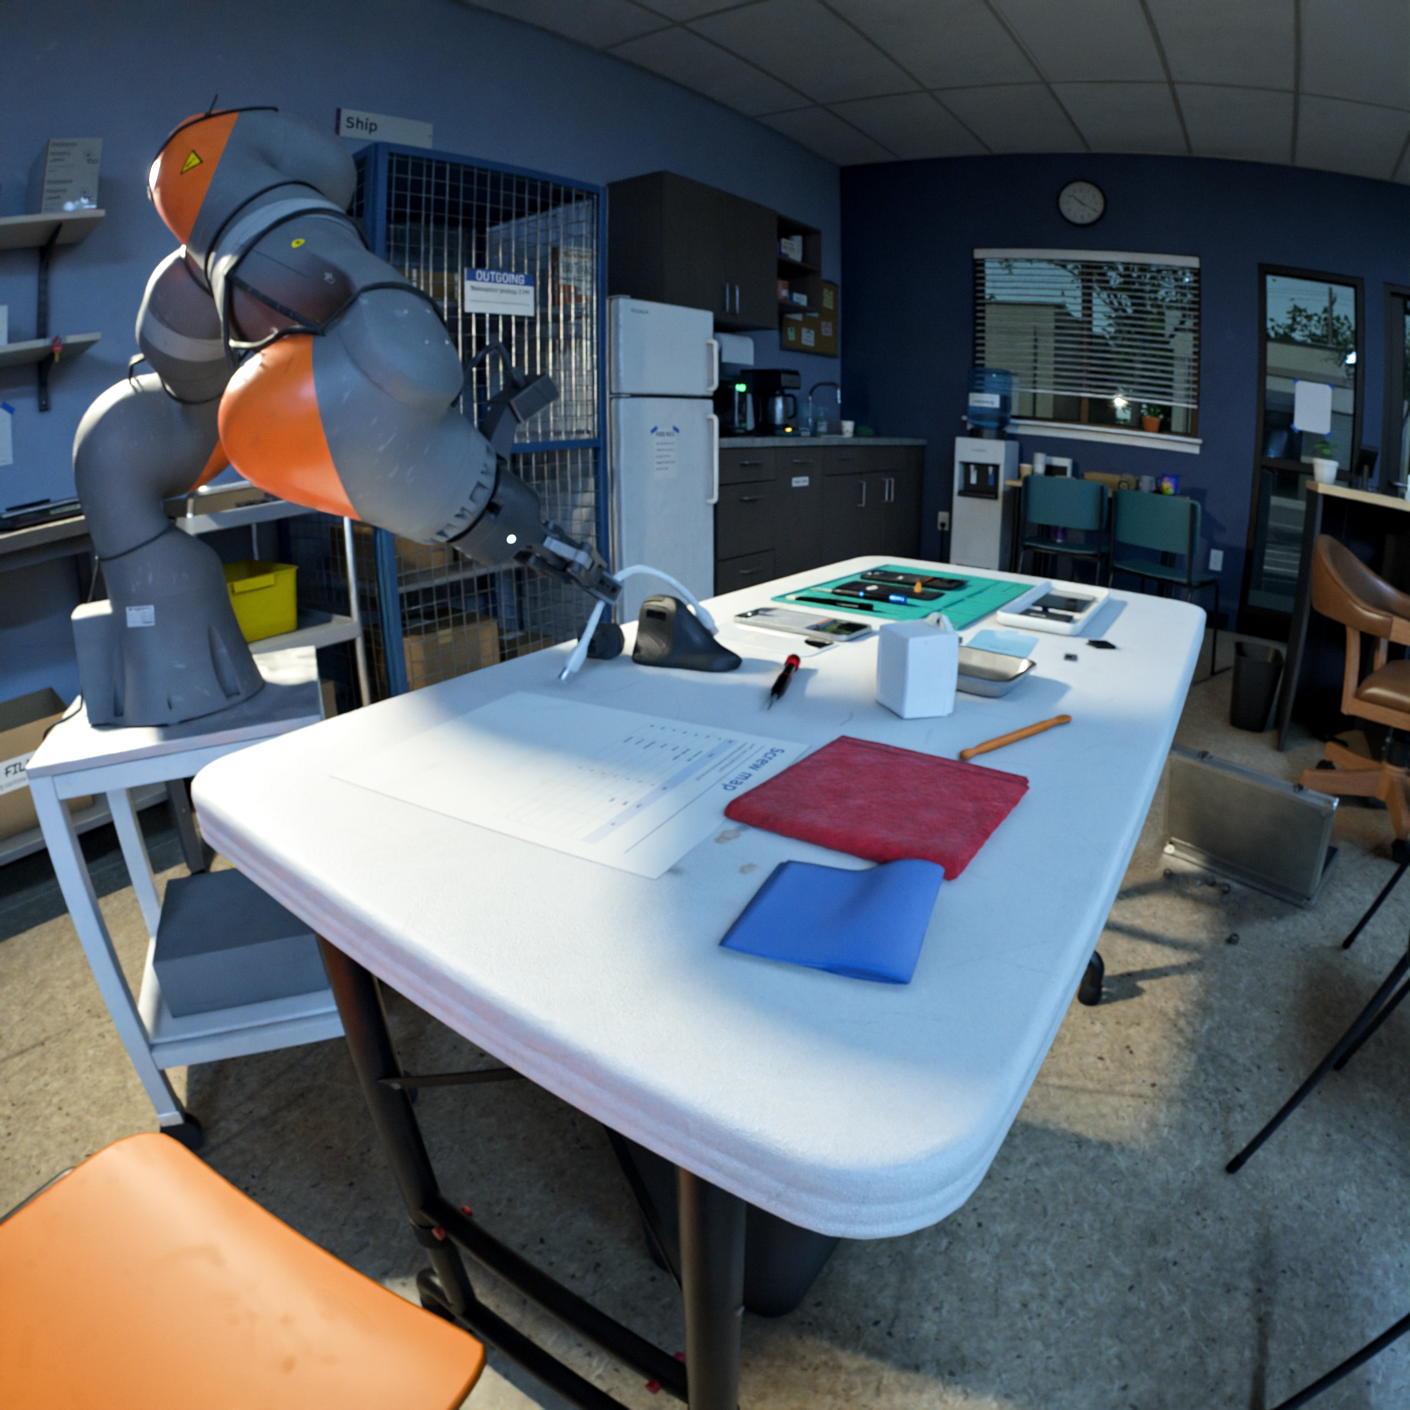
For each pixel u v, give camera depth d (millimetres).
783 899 416
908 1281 893
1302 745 2588
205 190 527
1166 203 3635
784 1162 272
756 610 1023
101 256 1665
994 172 4137
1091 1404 679
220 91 1743
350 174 670
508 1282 605
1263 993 1366
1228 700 3063
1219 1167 994
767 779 565
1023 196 4098
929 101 3396
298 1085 1193
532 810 519
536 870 451
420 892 426
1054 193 3987
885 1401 728
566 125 2898
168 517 950
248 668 1018
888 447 4571
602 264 2439
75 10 1211
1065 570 4724
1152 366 4064
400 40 2160
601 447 2647
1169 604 1161
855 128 3904
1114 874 447
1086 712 694
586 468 2925
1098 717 682
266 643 1945
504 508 618
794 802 511
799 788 530
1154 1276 839
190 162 523
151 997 1045
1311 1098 1084
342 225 559
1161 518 3057
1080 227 3980
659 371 2870
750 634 928
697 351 3016
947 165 4279
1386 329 3147
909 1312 847
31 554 1304
